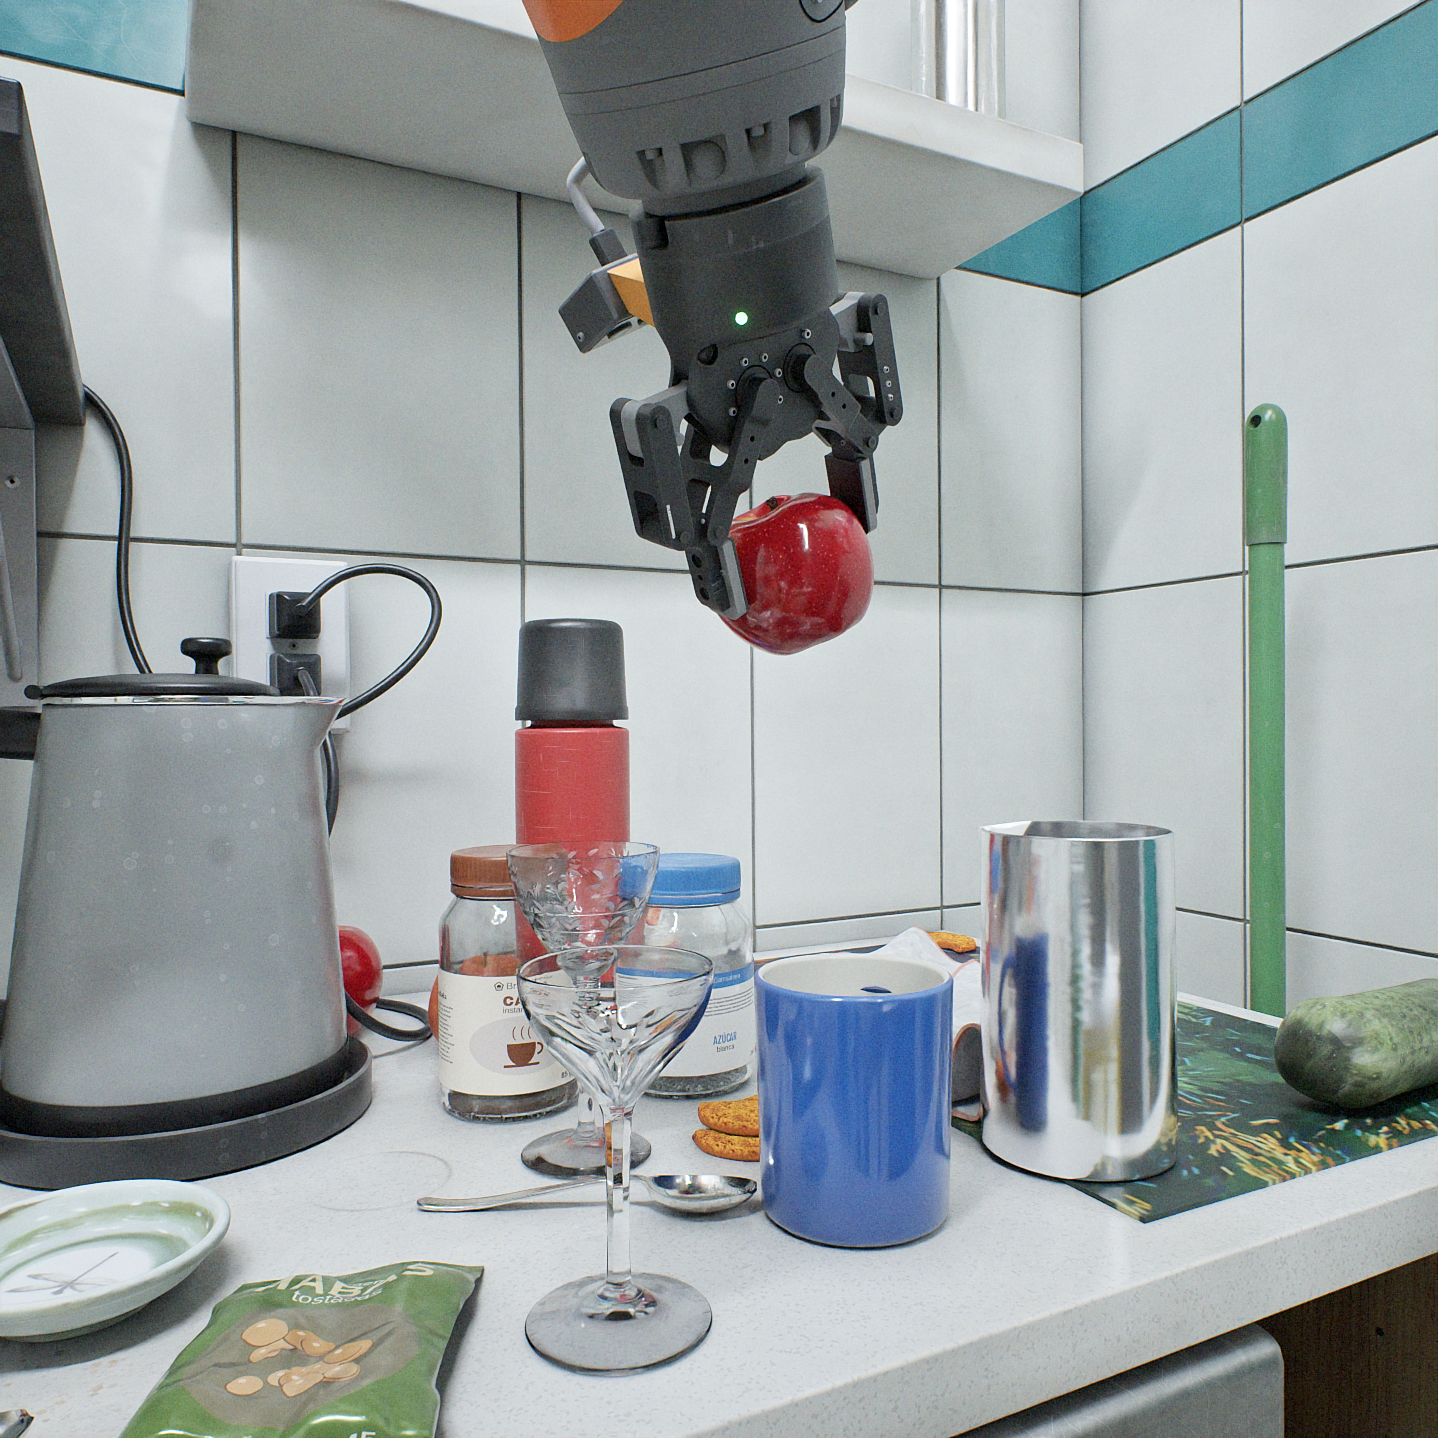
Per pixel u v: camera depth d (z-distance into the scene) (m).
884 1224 0.415
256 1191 0.474
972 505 1.054
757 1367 0.343
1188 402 1.006
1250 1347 0.426
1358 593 0.867
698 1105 0.575
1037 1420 0.381
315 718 0.563
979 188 0.846
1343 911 0.880
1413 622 0.829
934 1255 0.413
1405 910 0.837
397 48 0.664
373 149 0.781
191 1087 0.494
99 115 0.724
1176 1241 0.422
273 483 0.773
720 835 0.934
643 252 0.417
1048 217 1.096
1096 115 1.099
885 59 1.006
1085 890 0.469
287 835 0.539
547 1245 0.423
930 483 1.032
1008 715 1.076
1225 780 0.976
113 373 0.728
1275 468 0.781
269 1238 0.431
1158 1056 0.475
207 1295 0.388
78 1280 0.382
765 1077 0.437
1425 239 0.818
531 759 0.714
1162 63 1.027
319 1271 0.405
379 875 0.807
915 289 1.023
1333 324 0.882
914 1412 0.347
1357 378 0.865
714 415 0.439
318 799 0.568
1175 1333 0.400
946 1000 0.430
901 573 1.017
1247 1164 0.488
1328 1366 0.661
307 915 0.546
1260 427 0.784
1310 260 0.899
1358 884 0.869
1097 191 1.099
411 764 0.817
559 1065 0.561
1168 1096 0.480
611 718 0.720
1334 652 0.885
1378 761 0.854
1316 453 0.896
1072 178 0.853
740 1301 0.381
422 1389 0.304
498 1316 0.373
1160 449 1.034
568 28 0.357
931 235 0.929
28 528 0.698
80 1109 0.485
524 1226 0.439
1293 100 0.910
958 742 1.048
